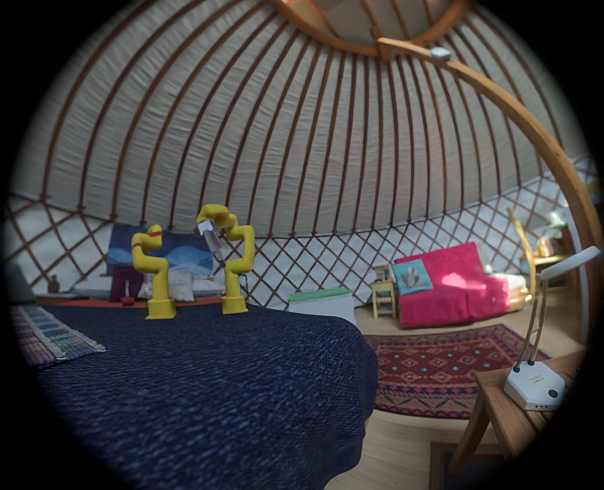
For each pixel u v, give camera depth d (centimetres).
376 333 122.3
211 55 34.7
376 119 110.9
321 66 67.2
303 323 41.4
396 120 104.2
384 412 32.1
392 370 60.4
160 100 42.5
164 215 127.3
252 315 54.3
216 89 60.2
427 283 120.4
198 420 6.2
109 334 12.6
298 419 11.6
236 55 42.4
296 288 230.8
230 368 16.9
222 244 199.8
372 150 143.6
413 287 126.3
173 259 132.2
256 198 177.8
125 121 34.5
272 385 15.5
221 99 70.9
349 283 247.0
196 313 52.1
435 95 62.9
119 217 83.0
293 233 249.7
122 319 23.6
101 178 44.8
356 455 10.8
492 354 26.5
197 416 6.7
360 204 218.3
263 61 54.9
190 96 55.0
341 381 21.5
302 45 48.3
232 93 70.6
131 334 17.5
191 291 93.6
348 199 208.3
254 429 8.1
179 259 137.6
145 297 58.4
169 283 80.1
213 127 88.5
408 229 236.8
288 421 10.8
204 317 47.1
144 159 68.9
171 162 90.5
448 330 75.4
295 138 127.4
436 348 62.1
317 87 85.1
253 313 57.8
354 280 248.0
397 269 149.3
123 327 19.0
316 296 167.3
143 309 41.8
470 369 29.3
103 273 56.9
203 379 12.6
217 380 13.3
